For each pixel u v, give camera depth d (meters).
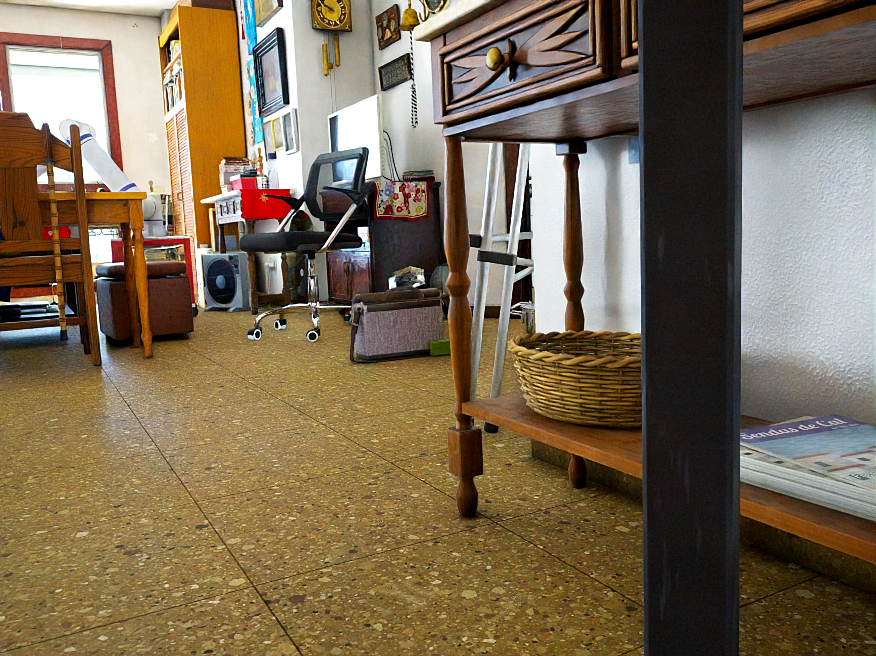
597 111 0.995
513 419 1.095
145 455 1.715
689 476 0.207
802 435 0.833
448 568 1.069
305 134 4.765
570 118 1.048
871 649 0.824
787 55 0.704
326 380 2.525
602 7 0.825
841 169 0.933
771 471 0.756
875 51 0.703
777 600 0.939
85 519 1.326
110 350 3.497
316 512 1.311
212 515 1.318
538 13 0.933
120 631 0.934
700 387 0.203
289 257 5.161
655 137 0.200
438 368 2.658
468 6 1.043
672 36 0.195
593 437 0.983
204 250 5.542
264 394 2.339
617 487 1.345
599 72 0.835
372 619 0.936
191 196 5.693
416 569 1.070
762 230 1.040
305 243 3.458
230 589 1.034
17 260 2.905
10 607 1.009
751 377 1.080
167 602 1.004
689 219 0.199
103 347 3.613
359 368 2.728
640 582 1.002
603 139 1.275
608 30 0.832
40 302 4.395
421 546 1.149
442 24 1.111
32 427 2.035
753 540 1.094
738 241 0.206
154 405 2.248
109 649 0.893
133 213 3.131
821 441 0.807
